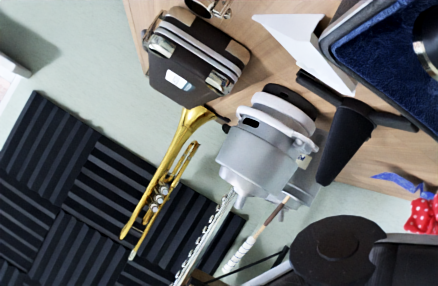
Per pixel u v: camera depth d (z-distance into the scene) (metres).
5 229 1.129
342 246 0.066
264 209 1.308
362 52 0.174
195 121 0.974
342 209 0.854
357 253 0.063
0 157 1.123
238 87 0.585
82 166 1.189
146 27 0.545
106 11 1.211
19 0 1.153
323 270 0.062
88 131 1.186
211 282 1.047
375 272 0.058
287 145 0.430
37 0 1.166
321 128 0.527
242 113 0.470
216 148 1.278
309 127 0.440
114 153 1.188
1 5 1.141
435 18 0.118
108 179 1.187
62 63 1.187
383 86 0.175
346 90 0.277
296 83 0.407
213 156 1.276
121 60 1.222
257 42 0.358
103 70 1.212
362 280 0.058
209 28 0.376
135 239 1.213
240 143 0.430
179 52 0.370
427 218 0.294
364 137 0.345
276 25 0.270
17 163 1.136
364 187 0.770
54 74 1.182
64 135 1.169
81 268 1.168
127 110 1.227
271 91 0.447
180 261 1.233
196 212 1.235
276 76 0.425
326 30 0.159
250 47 0.383
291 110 0.426
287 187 0.524
